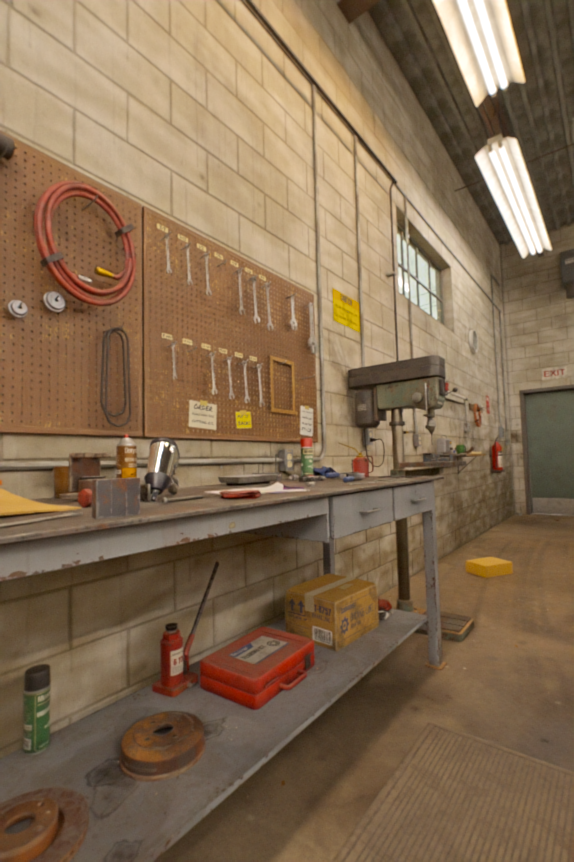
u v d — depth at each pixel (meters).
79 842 0.868
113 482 0.773
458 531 4.645
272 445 2.213
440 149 4.953
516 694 1.763
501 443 6.656
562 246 6.904
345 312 2.911
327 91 2.898
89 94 1.519
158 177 1.736
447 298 5.037
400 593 2.587
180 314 1.754
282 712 1.311
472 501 5.156
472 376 5.511
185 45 1.897
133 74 1.671
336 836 1.120
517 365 7.247
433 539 2.037
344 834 1.125
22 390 1.267
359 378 2.737
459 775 1.317
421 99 4.409
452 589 3.182
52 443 1.349
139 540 0.802
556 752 1.414
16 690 1.231
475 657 2.097
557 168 5.470
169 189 1.777
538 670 1.955
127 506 0.787
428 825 1.140
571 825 1.128
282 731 1.218
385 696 1.773
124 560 1.520
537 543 4.756
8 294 1.253
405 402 2.570
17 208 1.286
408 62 3.993
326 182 2.822
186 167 1.859
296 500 1.128
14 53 1.328
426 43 3.779
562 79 4.197
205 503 0.999
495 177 4.076
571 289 6.602
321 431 2.593
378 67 3.629
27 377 1.280
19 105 1.331
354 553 2.824
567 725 1.554
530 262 7.181
